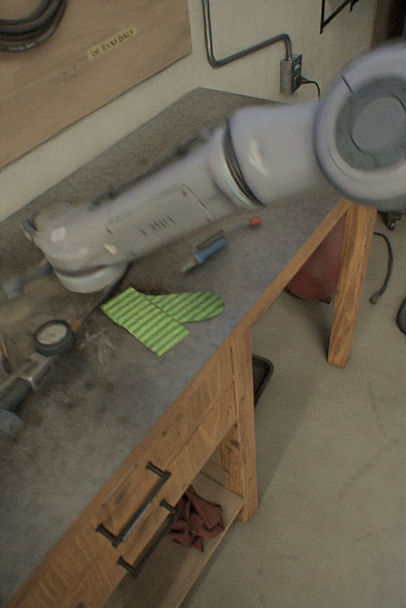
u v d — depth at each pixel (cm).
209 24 143.5
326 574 135.2
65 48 107.7
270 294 89.2
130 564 80.6
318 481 153.2
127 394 73.7
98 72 117.2
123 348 80.0
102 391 74.6
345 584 133.1
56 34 104.7
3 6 93.6
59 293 90.8
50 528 61.1
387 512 144.7
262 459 160.1
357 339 189.8
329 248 191.8
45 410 73.3
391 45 28.5
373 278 211.6
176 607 118.0
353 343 188.7
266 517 147.3
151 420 70.2
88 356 79.6
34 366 75.0
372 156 28.7
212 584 136.4
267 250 93.1
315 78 216.9
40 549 59.4
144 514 82.8
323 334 193.3
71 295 90.1
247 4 158.1
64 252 49.8
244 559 140.0
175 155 41.9
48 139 114.8
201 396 84.9
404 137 27.4
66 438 69.6
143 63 127.9
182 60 142.5
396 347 185.3
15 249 101.5
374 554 137.4
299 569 136.7
